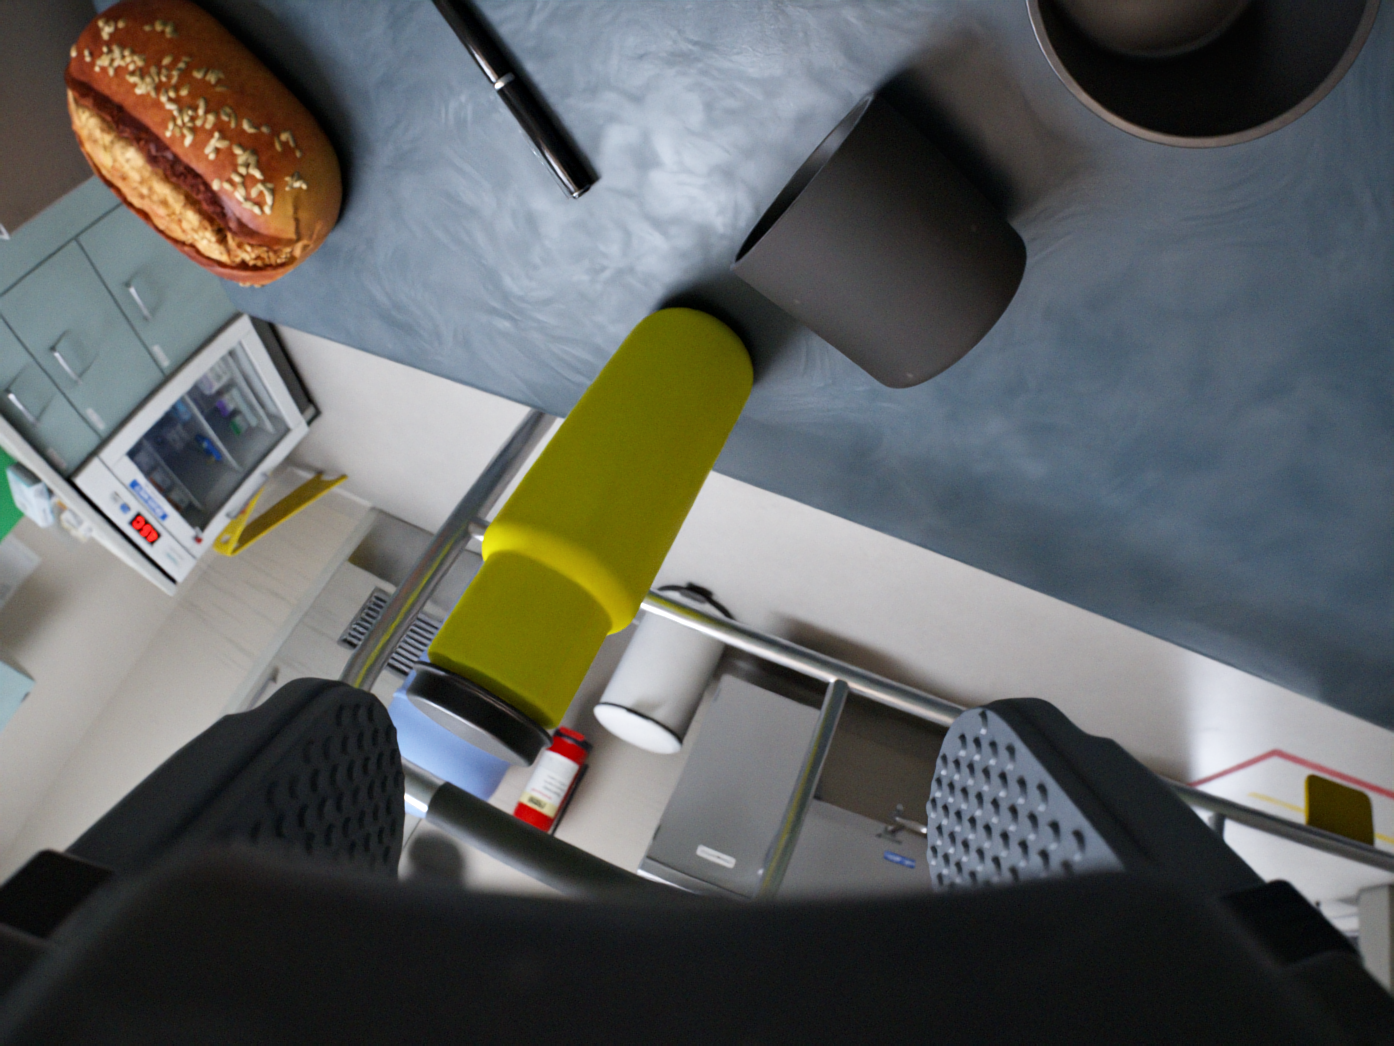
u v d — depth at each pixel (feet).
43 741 6.398
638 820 7.184
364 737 0.263
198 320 5.461
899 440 1.166
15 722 5.946
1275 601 1.026
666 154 0.902
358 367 6.491
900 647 6.484
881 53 0.674
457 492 7.824
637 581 0.869
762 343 1.124
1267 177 0.565
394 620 1.445
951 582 5.332
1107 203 0.692
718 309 1.103
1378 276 0.563
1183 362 0.798
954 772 0.284
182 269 5.062
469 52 0.829
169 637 8.013
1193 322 0.747
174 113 0.864
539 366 1.416
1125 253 0.728
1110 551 1.139
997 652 5.851
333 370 6.761
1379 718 1.101
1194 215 0.645
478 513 1.640
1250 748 5.299
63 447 4.480
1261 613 1.065
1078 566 1.208
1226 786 6.030
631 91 0.838
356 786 0.255
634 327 1.122
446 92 0.936
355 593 8.606
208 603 8.373
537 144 0.922
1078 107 0.622
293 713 0.227
